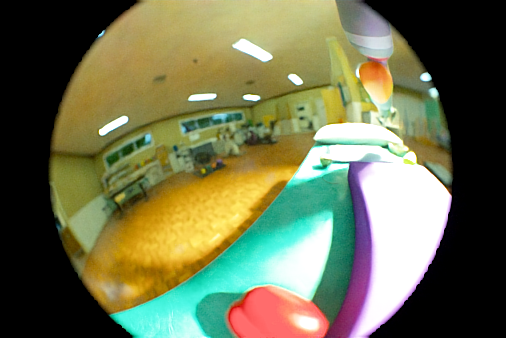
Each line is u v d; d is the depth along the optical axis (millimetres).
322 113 5107
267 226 193
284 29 751
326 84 3894
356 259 55
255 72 2808
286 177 1595
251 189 1544
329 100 1541
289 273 95
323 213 172
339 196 192
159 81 1399
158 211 1461
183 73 1660
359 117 875
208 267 124
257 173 2026
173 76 1560
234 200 1384
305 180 305
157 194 2375
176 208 1472
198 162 2995
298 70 2735
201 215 1209
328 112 1691
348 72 629
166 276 399
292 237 152
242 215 1082
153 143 3714
